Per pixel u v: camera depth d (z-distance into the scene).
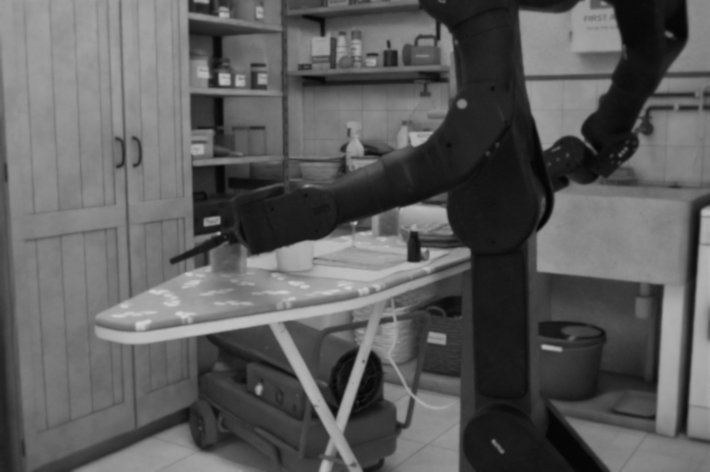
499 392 1.466
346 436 2.527
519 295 1.430
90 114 2.688
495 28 1.163
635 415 3.153
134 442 3.018
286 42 3.662
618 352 3.705
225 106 3.991
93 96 2.693
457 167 1.154
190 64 3.323
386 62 3.984
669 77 3.432
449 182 1.164
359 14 4.182
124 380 2.894
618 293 3.674
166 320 1.184
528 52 3.767
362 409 2.614
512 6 1.411
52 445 2.651
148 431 3.075
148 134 2.909
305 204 1.194
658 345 3.603
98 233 2.755
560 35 3.676
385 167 1.192
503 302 1.442
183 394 3.152
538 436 1.422
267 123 4.272
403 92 4.130
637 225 2.993
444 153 1.158
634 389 3.480
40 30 2.503
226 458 2.878
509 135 1.346
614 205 3.029
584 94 3.637
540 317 3.737
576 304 3.786
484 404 1.488
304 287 1.410
